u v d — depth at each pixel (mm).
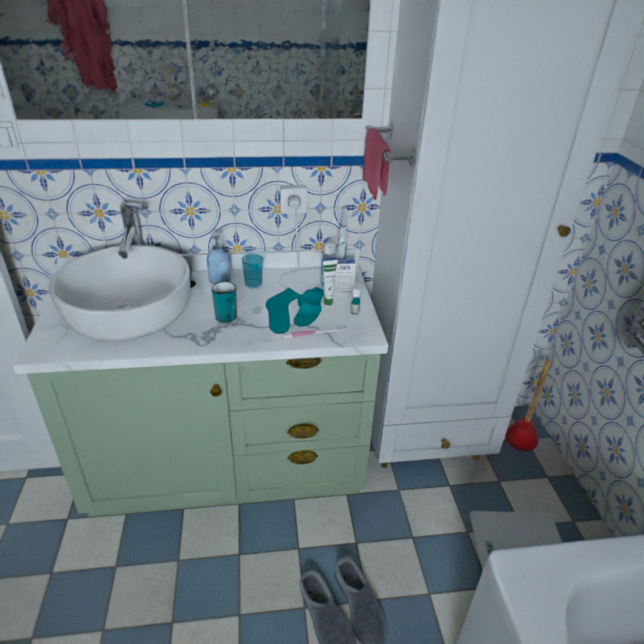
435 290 1600
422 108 1306
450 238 1505
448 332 1699
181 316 1594
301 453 1748
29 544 1806
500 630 1197
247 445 1710
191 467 1745
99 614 1625
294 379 1585
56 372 1454
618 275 1805
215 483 1804
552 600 1145
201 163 1627
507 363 1808
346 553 1813
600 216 1883
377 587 1719
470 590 1720
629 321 1762
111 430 1609
